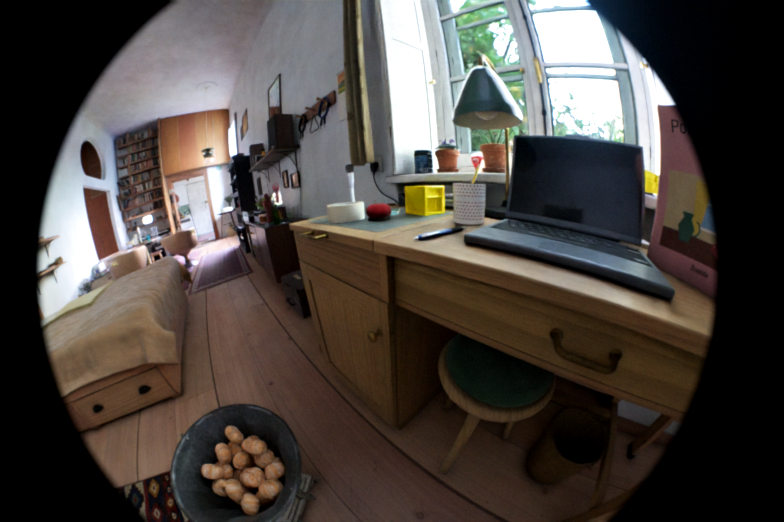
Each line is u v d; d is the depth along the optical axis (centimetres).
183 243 273.3
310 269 68.4
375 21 64.9
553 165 34.6
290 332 133.1
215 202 507.2
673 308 9.0
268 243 161.2
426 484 48.5
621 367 14.1
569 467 27.9
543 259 23.4
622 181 23.1
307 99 129.4
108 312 57.1
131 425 47.0
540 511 28.1
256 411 46.3
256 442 37.9
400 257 34.6
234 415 44.5
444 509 39.2
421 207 62.7
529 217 40.3
